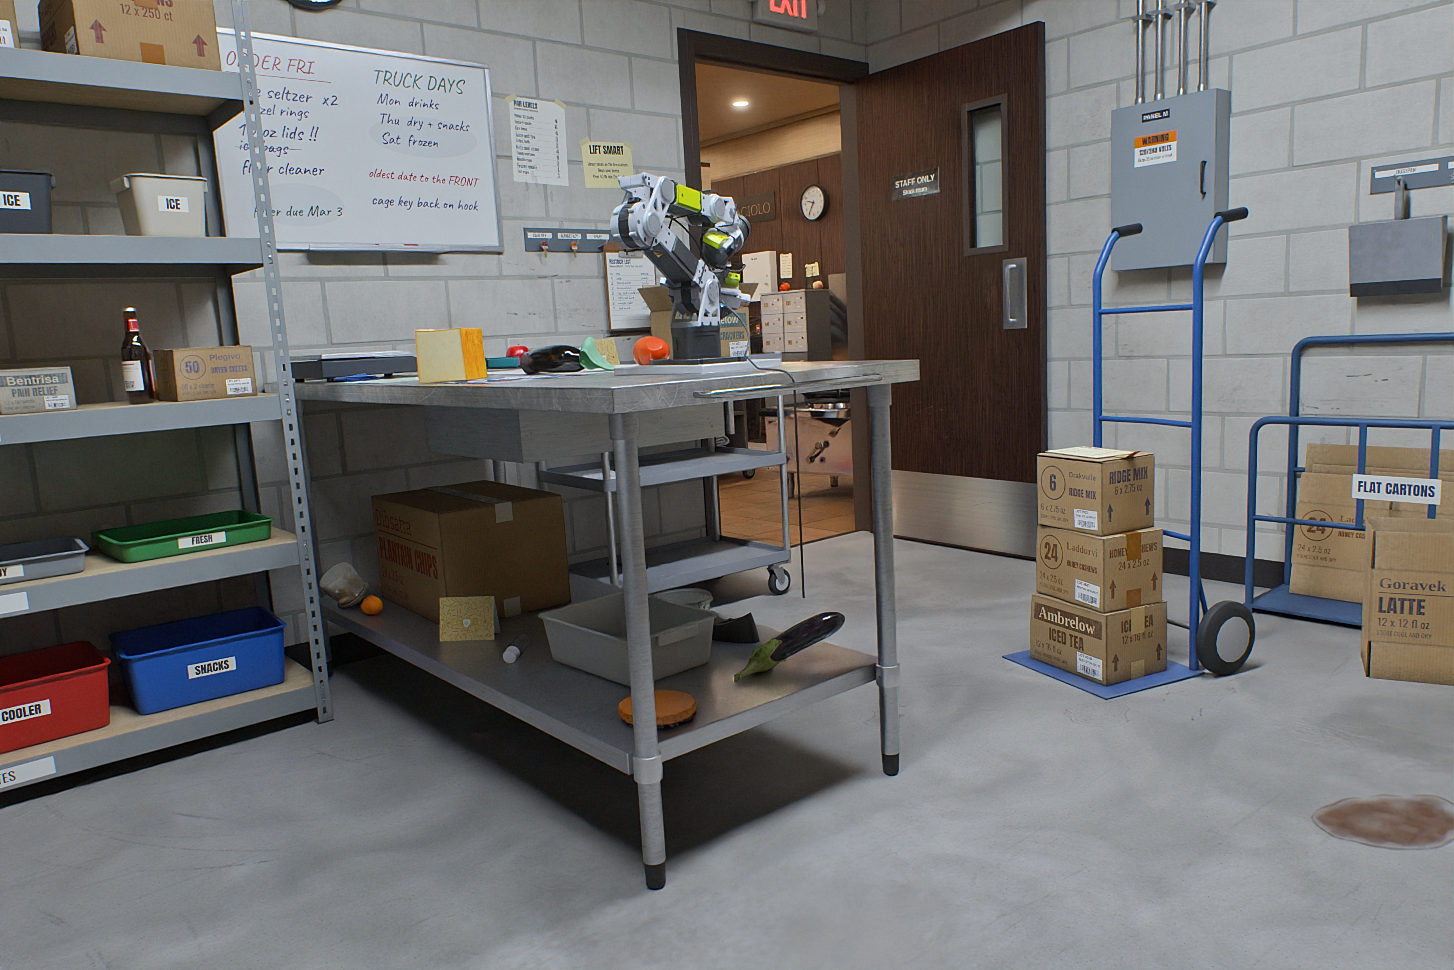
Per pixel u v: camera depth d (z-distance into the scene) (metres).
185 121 2.806
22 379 2.279
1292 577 3.348
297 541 2.652
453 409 2.423
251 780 2.388
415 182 3.244
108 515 2.783
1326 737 2.306
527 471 3.607
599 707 2.038
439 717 2.730
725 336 3.632
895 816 2.046
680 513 4.068
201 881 1.938
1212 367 3.576
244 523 2.637
